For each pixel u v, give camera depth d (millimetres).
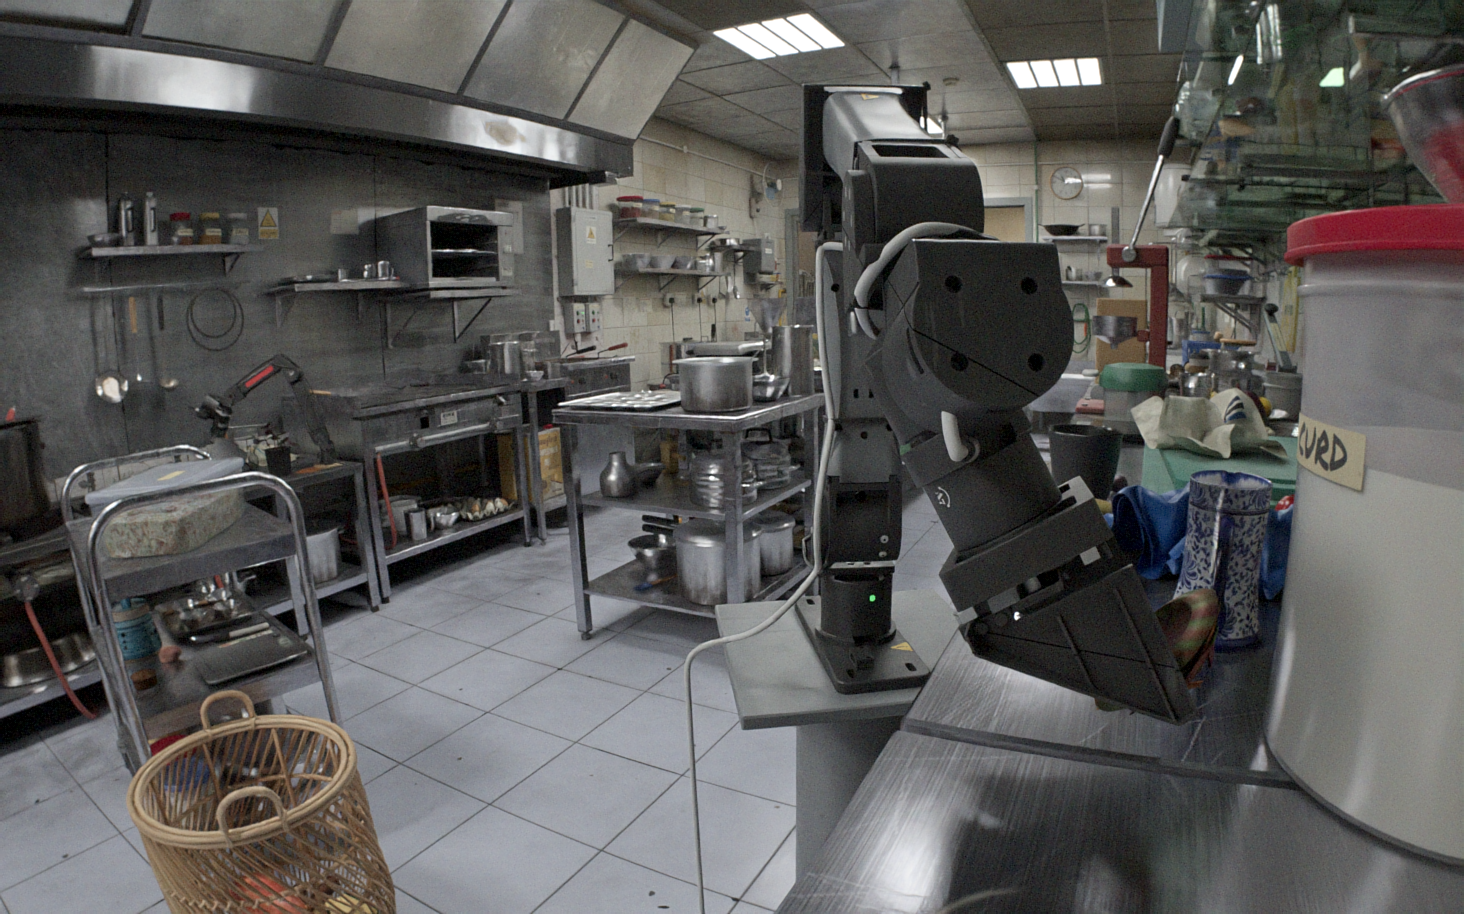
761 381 2457
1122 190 5993
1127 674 298
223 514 1389
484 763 1864
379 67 2631
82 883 1228
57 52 1601
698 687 2288
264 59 2225
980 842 305
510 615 2866
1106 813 315
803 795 676
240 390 2527
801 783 678
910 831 317
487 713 2123
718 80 4635
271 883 1157
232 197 2798
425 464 3958
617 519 4220
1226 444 917
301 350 3217
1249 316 3033
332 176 3233
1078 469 827
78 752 1716
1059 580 307
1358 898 231
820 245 560
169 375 2655
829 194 560
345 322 3418
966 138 6266
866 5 3373
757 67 4381
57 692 1762
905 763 371
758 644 669
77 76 1676
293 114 2387
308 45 2337
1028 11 3315
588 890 1413
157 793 1029
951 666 475
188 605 1630
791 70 4446
